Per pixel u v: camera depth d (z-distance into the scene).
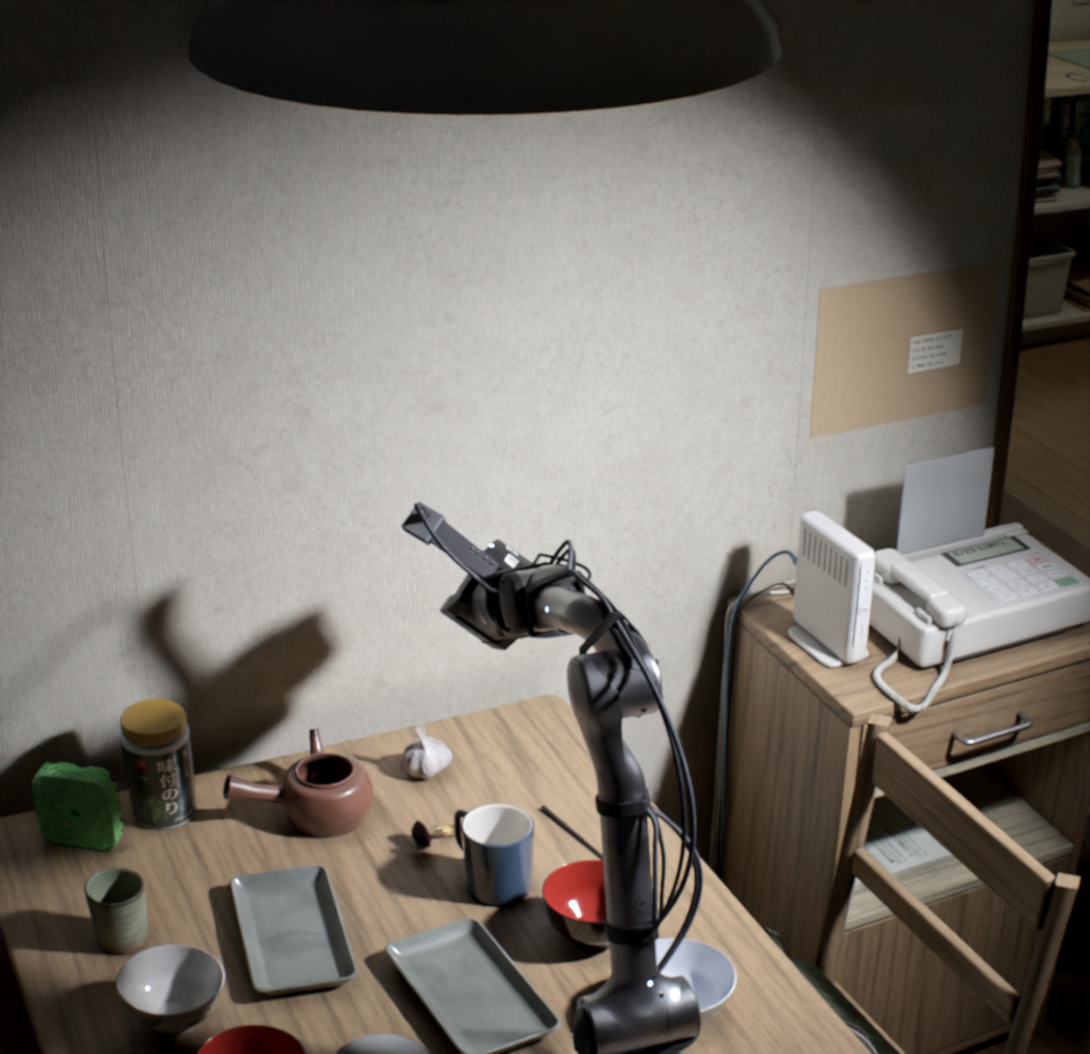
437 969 2.031
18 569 2.199
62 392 2.131
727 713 2.705
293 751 2.478
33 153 1.997
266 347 2.218
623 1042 1.788
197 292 2.151
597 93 1.149
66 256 2.064
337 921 2.084
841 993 2.392
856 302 2.553
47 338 2.095
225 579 2.326
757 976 2.032
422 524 2.105
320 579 2.384
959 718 2.488
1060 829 2.748
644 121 2.300
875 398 2.638
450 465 2.394
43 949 2.047
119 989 1.906
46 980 2.000
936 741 2.488
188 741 2.238
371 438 2.329
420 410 2.342
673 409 2.501
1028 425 5.026
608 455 2.489
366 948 2.070
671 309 2.433
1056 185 5.340
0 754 2.292
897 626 2.506
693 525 2.597
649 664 1.729
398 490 2.377
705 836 2.863
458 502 2.422
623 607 2.606
